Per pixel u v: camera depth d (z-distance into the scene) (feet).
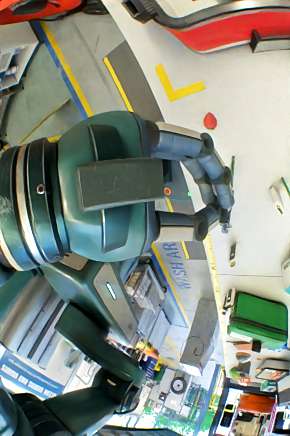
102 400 0.844
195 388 31.042
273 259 1.115
